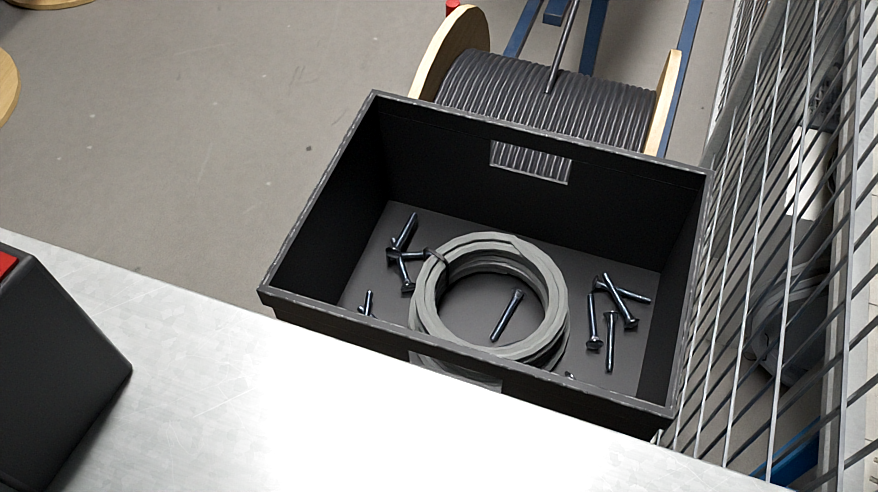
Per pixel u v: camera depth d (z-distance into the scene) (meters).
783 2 1.317
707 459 1.438
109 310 0.340
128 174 1.877
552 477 0.293
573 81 1.245
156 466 0.297
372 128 0.867
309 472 0.295
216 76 2.087
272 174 1.873
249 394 0.315
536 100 1.199
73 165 1.896
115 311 0.339
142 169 1.886
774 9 1.334
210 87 2.061
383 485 0.292
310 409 0.311
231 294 1.666
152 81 2.077
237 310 0.339
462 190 0.941
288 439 0.303
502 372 0.656
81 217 1.798
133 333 0.333
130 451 0.301
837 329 0.742
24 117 1.998
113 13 2.254
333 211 0.816
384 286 0.934
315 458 0.298
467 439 0.303
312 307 0.684
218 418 0.309
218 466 0.297
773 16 1.346
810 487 0.550
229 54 2.141
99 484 0.293
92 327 0.285
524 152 1.167
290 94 2.042
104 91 2.055
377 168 0.928
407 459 0.298
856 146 0.672
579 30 2.190
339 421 0.308
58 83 2.075
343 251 0.887
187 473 0.295
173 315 0.338
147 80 2.079
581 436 0.303
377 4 2.270
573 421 0.307
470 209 0.969
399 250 0.939
